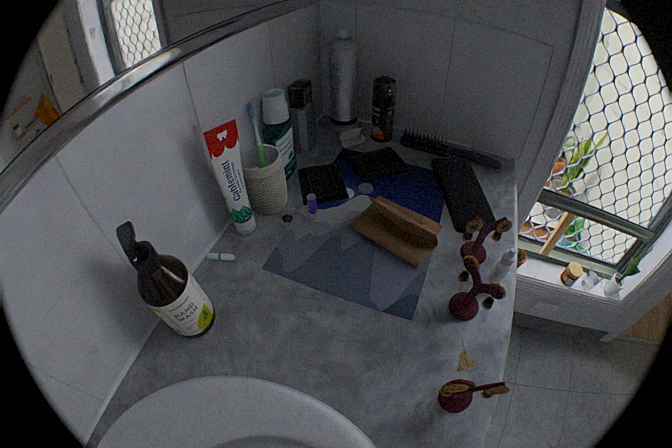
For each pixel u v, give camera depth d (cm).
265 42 47.2
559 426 76.1
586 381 86.8
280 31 49.9
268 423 29.7
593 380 86.0
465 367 35.2
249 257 48.7
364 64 65.6
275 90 50.3
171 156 36.7
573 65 43.7
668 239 56.9
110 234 29.6
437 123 69.0
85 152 23.8
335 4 57.0
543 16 41.4
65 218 22.9
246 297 43.7
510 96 56.4
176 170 38.4
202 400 31.0
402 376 35.3
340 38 59.3
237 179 45.4
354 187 59.6
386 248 48.6
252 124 52.4
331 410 31.8
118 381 31.8
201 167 43.2
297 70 60.5
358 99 72.9
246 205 48.4
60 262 22.7
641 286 68.5
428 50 57.4
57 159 20.6
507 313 40.3
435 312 41.5
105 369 29.7
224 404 30.9
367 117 75.6
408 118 71.3
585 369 90.9
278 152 50.0
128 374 33.1
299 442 28.9
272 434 28.9
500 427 82.5
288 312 42.1
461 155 64.8
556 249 96.5
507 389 25.1
